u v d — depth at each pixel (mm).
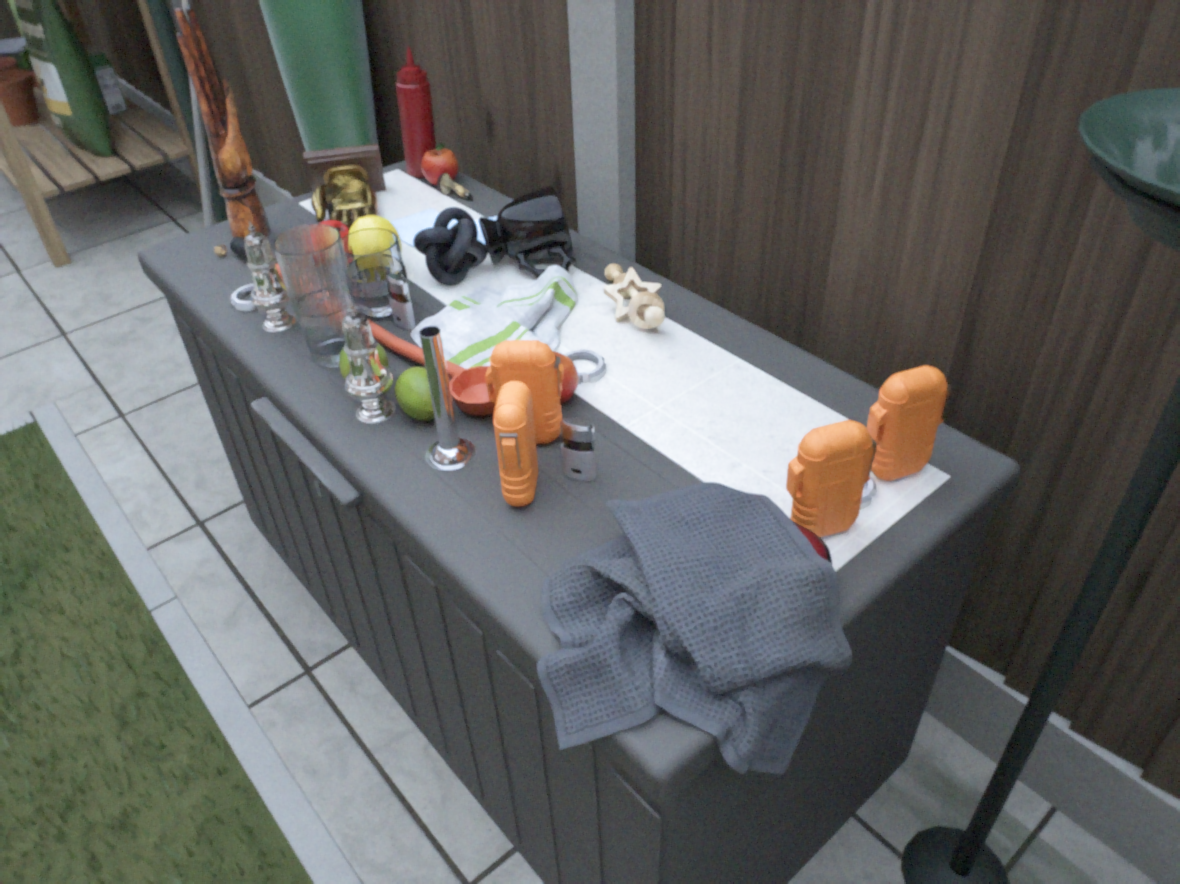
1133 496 724
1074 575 1051
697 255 1325
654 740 694
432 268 1209
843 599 796
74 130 2579
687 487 840
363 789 1289
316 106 1783
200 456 1881
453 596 914
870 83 976
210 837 1238
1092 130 499
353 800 1276
